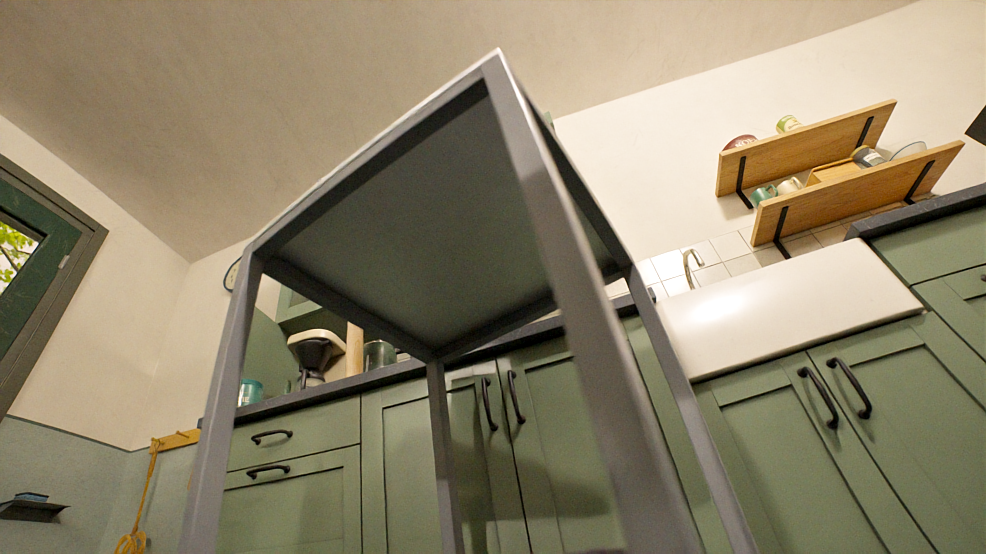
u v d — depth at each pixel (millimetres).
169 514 1889
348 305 878
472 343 1027
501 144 654
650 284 1776
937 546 657
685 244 1836
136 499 2003
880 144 1786
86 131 2173
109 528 1954
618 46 2281
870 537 696
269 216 2870
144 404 2384
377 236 766
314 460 1149
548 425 1017
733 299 1006
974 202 937
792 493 773
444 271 862
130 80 2016
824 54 2226
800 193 1503
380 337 957
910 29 2128
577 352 285
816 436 812
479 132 633
